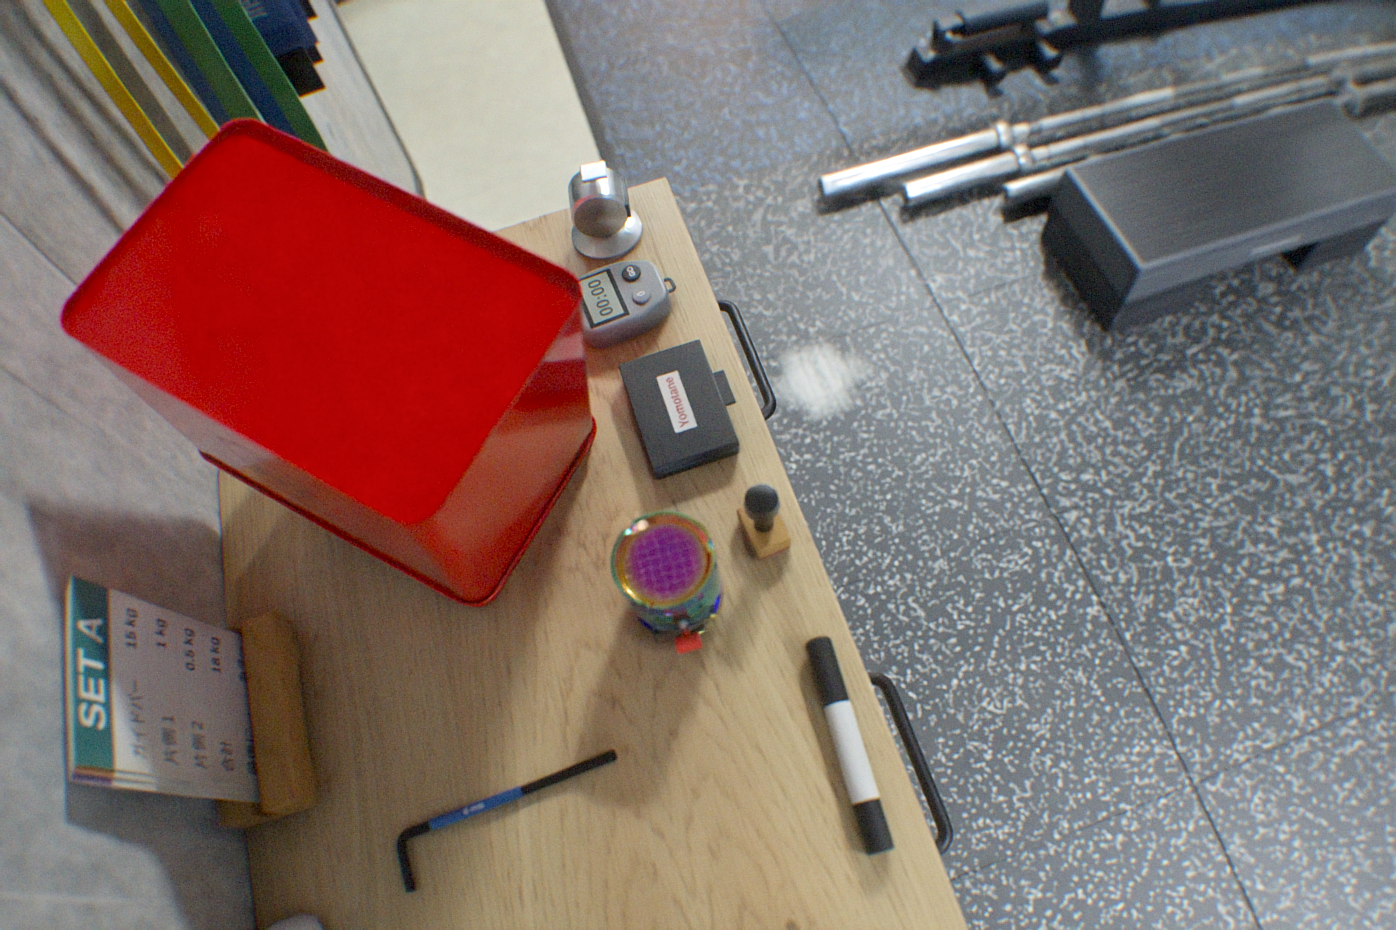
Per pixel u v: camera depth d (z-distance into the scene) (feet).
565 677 1.747
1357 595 4.410
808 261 5.668
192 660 1.561
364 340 1.345
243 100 2.125
